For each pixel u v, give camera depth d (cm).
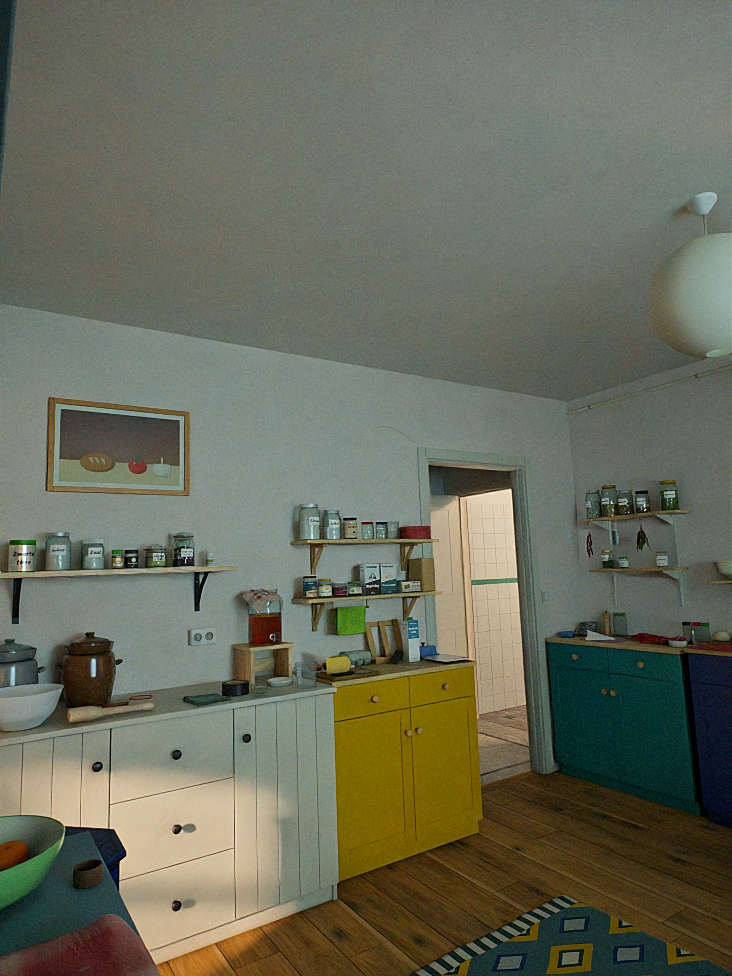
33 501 266.5
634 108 167.8
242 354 329.2
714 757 321.6
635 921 238.6
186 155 179.5
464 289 273.5
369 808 287.5
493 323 313.3
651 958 215.0
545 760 410.0
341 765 281.7
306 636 328.1
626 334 335.8
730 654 314.8
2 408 264.7
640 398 419.6
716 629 371.2
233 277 254.2
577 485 460.5
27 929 91.0
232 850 240.1
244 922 242.1
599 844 304.5
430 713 312.3
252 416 327.7
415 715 307.2
